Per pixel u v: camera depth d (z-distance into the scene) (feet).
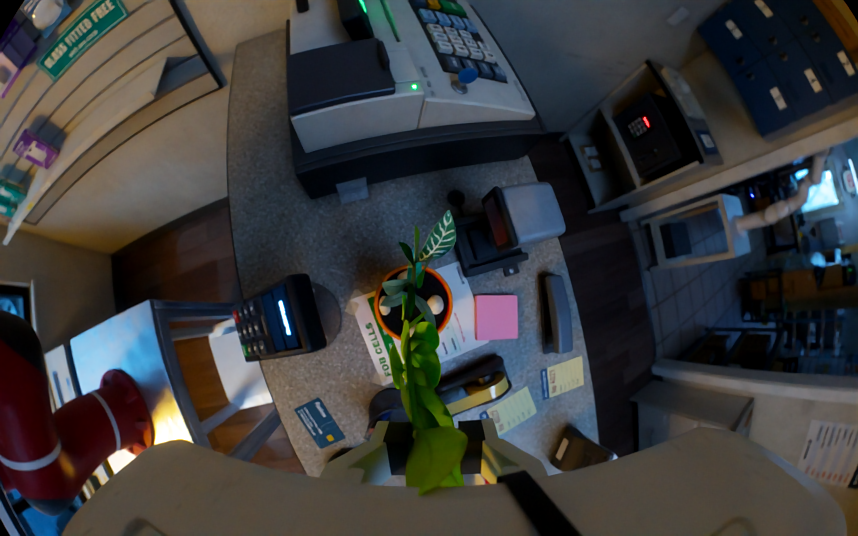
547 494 0.165
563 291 1.518
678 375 4.559
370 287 1.457
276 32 1.472
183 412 1.180
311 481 0.188
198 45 1.169
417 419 0.362
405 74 0.944
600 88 3.480
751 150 2.084
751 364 3.789
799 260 4.886
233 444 3.636
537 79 3.176
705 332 6.095
